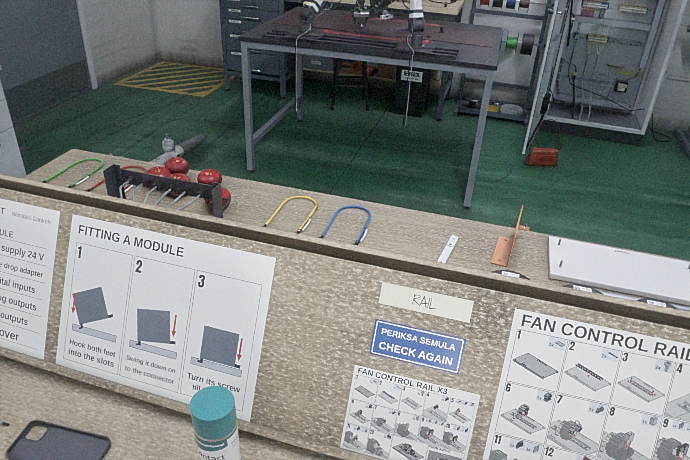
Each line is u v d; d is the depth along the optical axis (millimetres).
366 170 3725
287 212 1651
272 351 962
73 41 4549
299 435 958
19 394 1032
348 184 3542
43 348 1074
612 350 833
